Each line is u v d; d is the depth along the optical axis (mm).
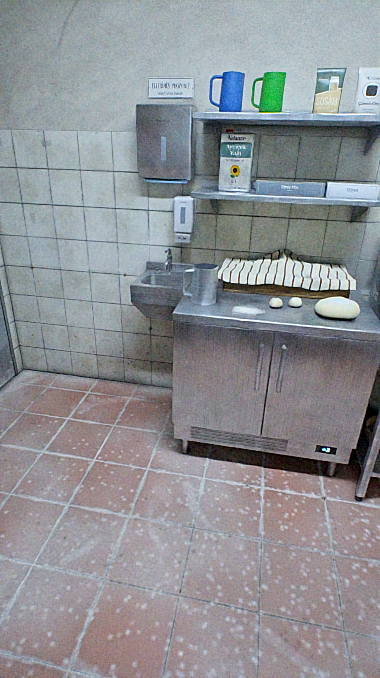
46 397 2606
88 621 1382
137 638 1337
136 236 2326
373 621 1407
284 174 2034
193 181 2134
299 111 1897
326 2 1714
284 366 1667
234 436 2006
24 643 1315
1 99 2141
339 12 1720
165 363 2669
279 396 1798
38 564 1565
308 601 1463
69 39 1959
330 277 1939
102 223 2332
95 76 2007
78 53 1977
